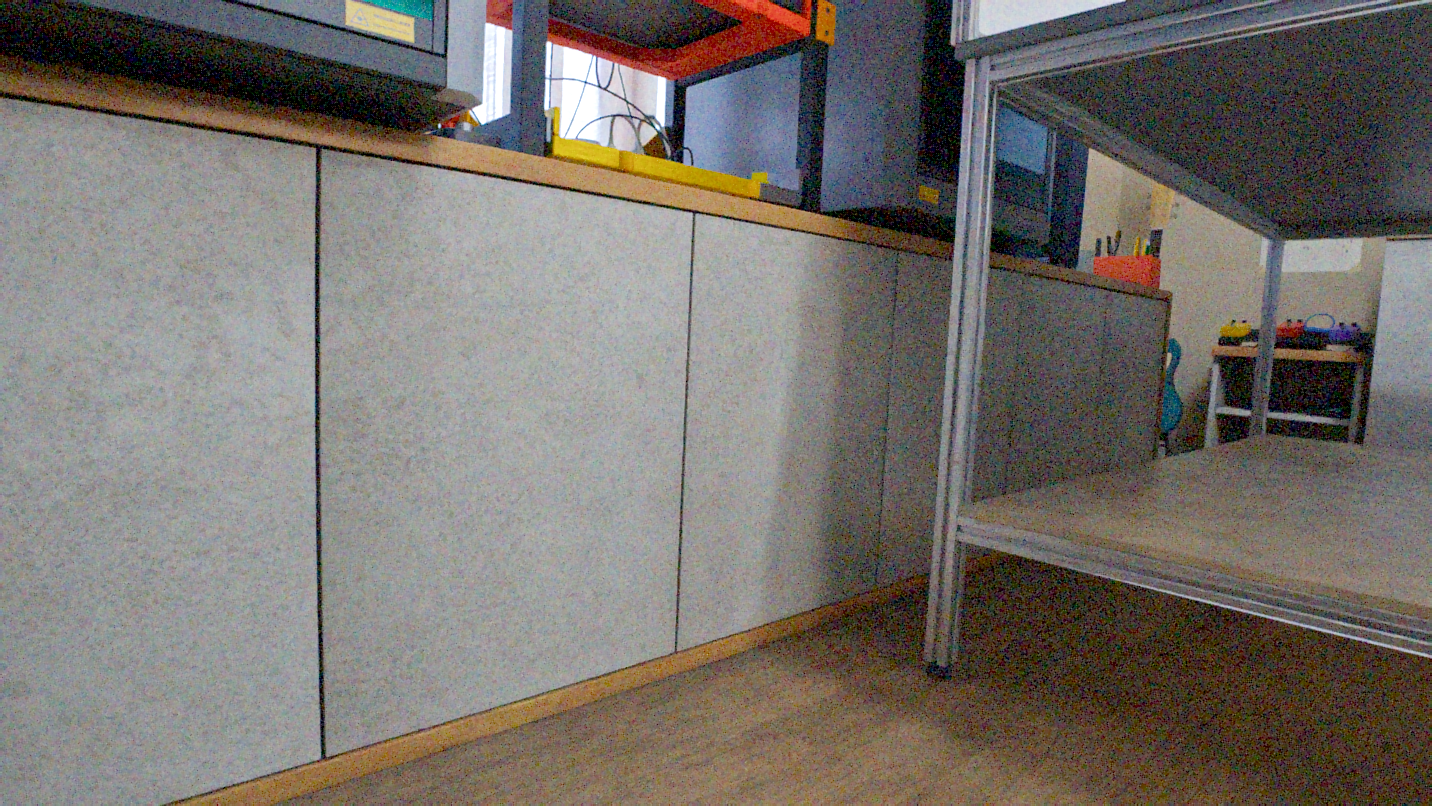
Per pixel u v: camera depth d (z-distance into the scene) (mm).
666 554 926
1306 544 806
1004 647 1079
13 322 509
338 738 686
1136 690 953
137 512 569
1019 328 1463
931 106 1429
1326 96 946
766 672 969
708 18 1071
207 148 575
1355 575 693
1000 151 1453
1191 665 1035
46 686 539
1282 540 820
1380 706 921
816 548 1116
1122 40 783
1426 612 612
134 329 556
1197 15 724
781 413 1037
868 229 1116
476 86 623
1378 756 800
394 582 708
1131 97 1006
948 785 733
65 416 533
